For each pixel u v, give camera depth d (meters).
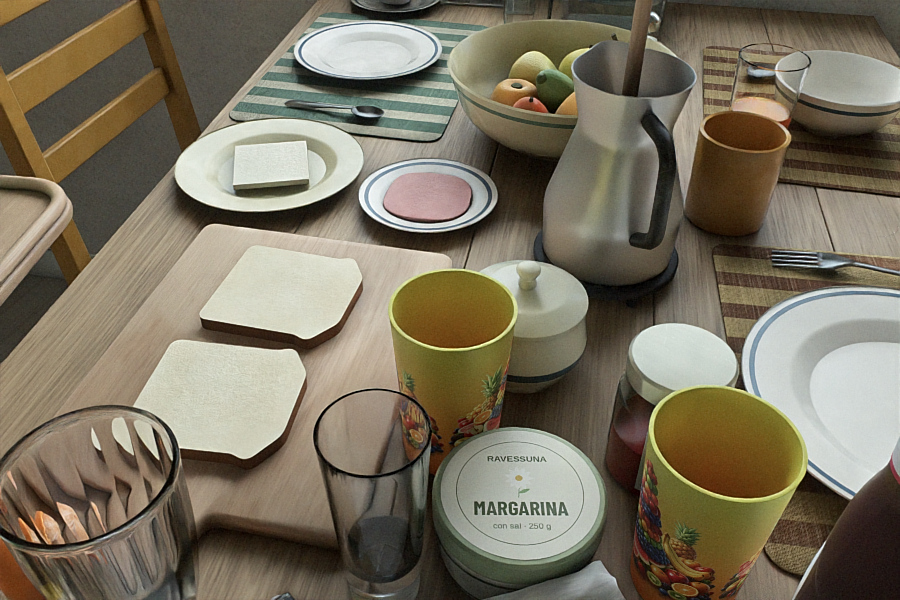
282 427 0.567
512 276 0.615
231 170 0.878
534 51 0.960
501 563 0.452
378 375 0.624
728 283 0.736
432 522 0.541
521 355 0.590
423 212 0.804
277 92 1.028
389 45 1.135
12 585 0.451
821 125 0.911
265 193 0.843
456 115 0.991
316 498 0.535
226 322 0.652
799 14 1.261
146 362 0.632
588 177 0.662
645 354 0.514
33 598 0.453
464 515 0.475
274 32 1.482
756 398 0.456
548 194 0.708
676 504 0.425
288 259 0.717
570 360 0.605
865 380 0.636
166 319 0.672
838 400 0.619
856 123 0.895
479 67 0.967
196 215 0.819
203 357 0.621
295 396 0.590
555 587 0.454
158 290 0.701
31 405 0.618
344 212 0.825
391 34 1.146
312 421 0.587
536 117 0.805
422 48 1.104
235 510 0.528
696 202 0.795
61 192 0.806
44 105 1.668
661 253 0.696
